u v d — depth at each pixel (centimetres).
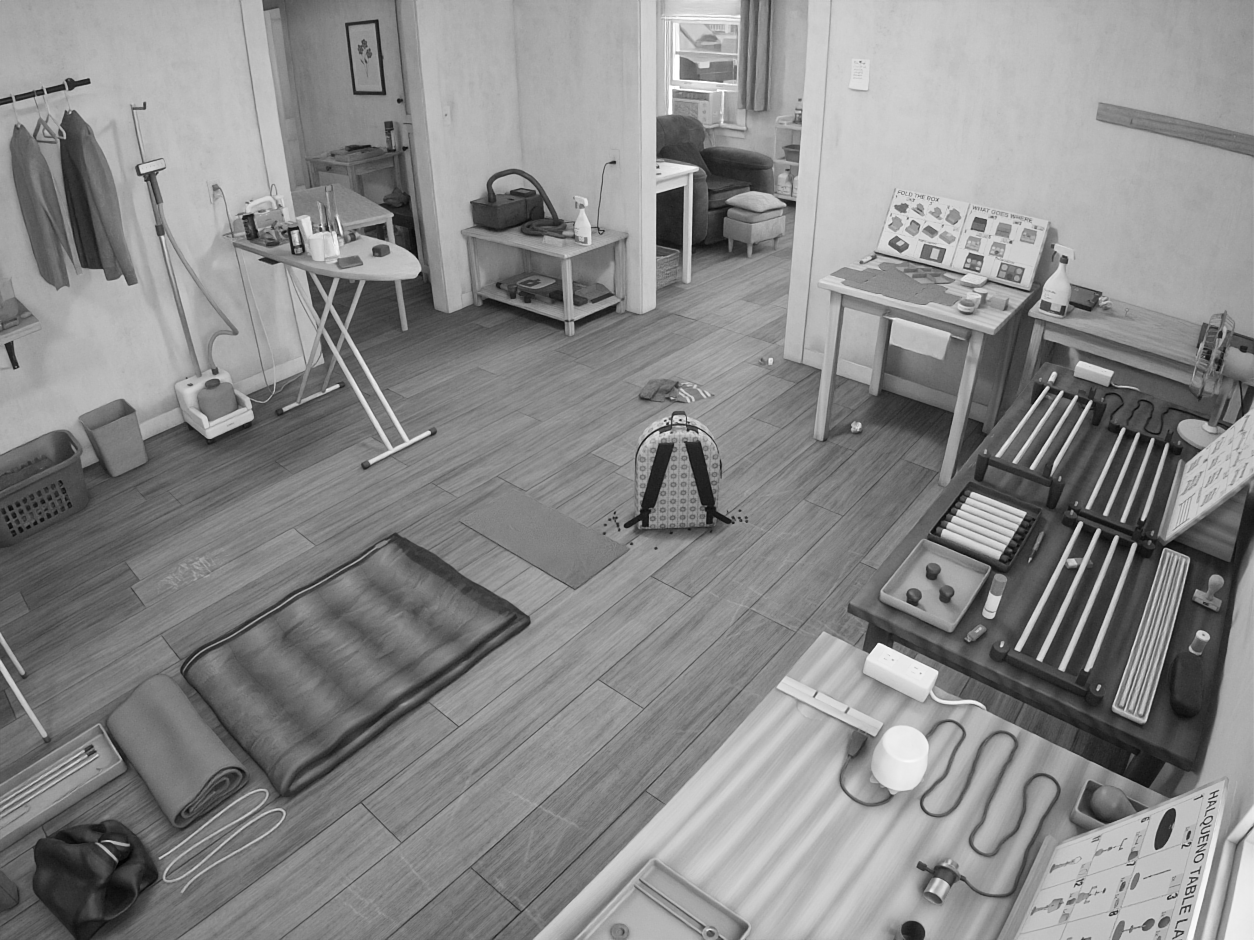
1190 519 157.7
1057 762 117.1
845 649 141.1
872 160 342.0
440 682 227.7
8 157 265.4
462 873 179.2
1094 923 80.2
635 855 107.4
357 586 261.4
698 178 544.9
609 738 214.4
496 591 266.9
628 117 417.5
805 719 127.8
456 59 420.8
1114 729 122.4
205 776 187.5
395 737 214.2
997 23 278.1
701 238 571.2
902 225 335.0
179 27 299.7
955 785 115.1
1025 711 216.4
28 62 256.6
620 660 239.5
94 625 249.2
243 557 282.6
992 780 115.3
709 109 733.8
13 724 209.3
